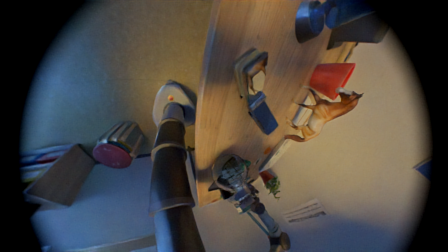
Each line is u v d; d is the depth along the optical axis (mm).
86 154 394
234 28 53
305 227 427
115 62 243
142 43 262
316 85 155
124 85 372
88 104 264
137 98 494
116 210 376
